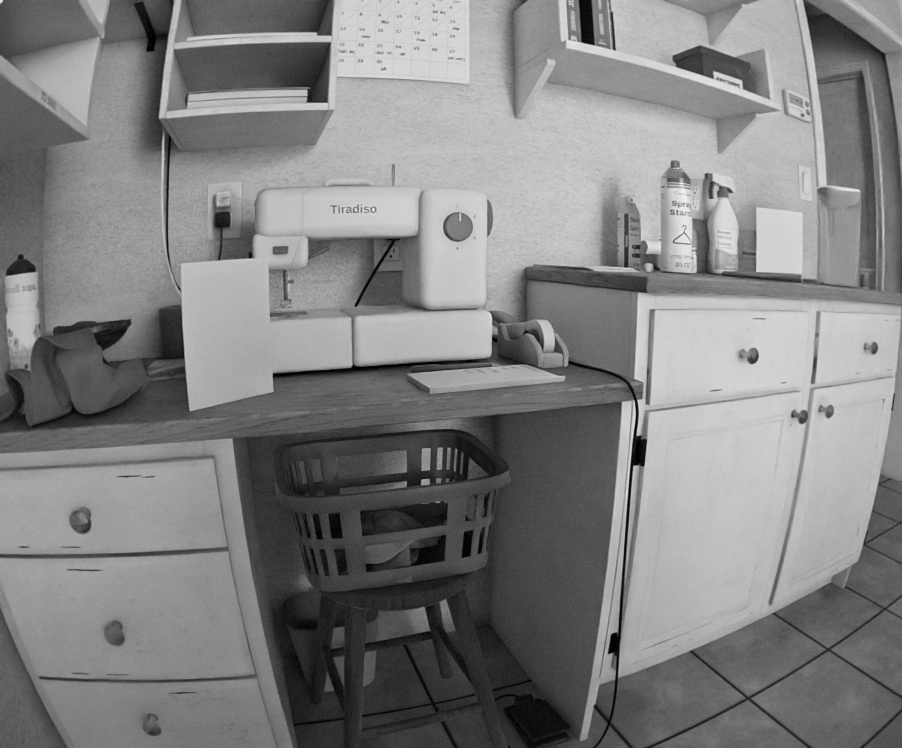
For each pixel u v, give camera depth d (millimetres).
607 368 1024
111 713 660
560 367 934
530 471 1178
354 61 1066
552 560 1105
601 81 1178
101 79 891
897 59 1801
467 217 911
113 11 735
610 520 905
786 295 1003
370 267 1180
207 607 689
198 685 705
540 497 1142
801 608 1381
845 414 1190
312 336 866
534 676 1208
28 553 588
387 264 1186
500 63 1176
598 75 1135
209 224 1045
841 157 2411
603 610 938
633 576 1022
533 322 952
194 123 790
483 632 1423
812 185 1580
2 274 731
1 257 722
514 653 1313
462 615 913
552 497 1093
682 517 1041
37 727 582
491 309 1288
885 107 2018
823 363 1106
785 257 1284
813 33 2306
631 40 1268
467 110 1176
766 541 1153
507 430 1274
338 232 885
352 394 753
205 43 720
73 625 622
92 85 419
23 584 587
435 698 1165
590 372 895
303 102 812
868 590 1393
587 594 980
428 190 903
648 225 1384
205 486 662
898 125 1931
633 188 1350
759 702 1042
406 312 929
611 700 1133
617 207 1345
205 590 684
